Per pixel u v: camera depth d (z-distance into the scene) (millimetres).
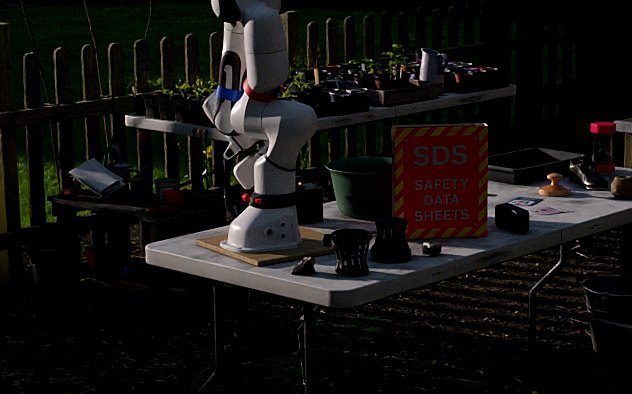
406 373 5527
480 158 4275
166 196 6135
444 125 4300
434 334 5996
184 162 9587
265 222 4139
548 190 4860
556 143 10218
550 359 5652
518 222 4340
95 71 6967
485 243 4245
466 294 6561
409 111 6888
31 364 5681
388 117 6790
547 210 4643
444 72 7292
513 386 5370
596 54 8947
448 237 4311
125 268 6275
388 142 8596
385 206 4531
